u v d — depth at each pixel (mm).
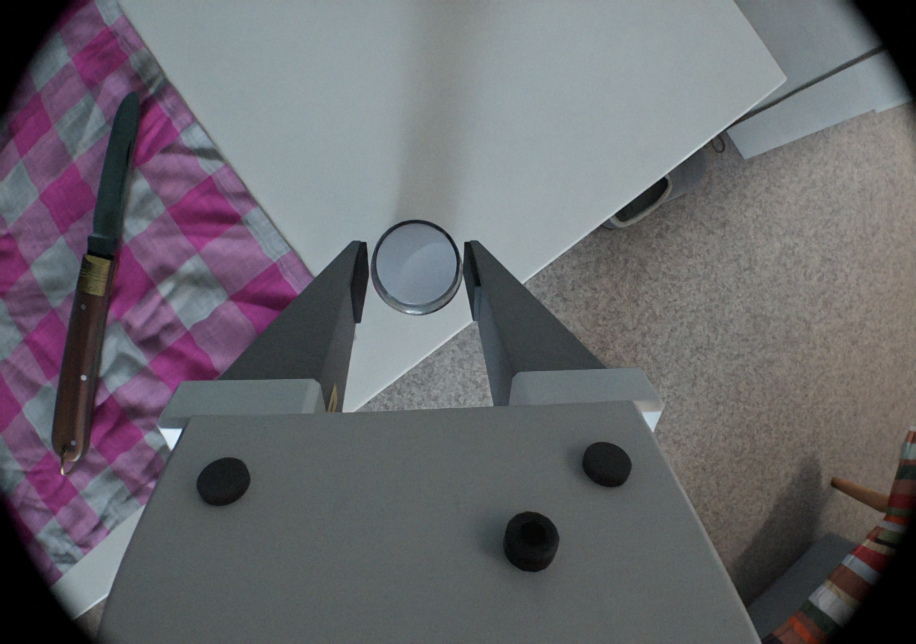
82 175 207
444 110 226
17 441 207
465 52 226
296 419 59
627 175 236
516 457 55
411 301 129
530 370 88
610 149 235
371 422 59
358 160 222
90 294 198
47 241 206
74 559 212
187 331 216
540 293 813
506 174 230
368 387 227
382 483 51
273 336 96
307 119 219
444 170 227
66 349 198
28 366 207
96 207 203
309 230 221
